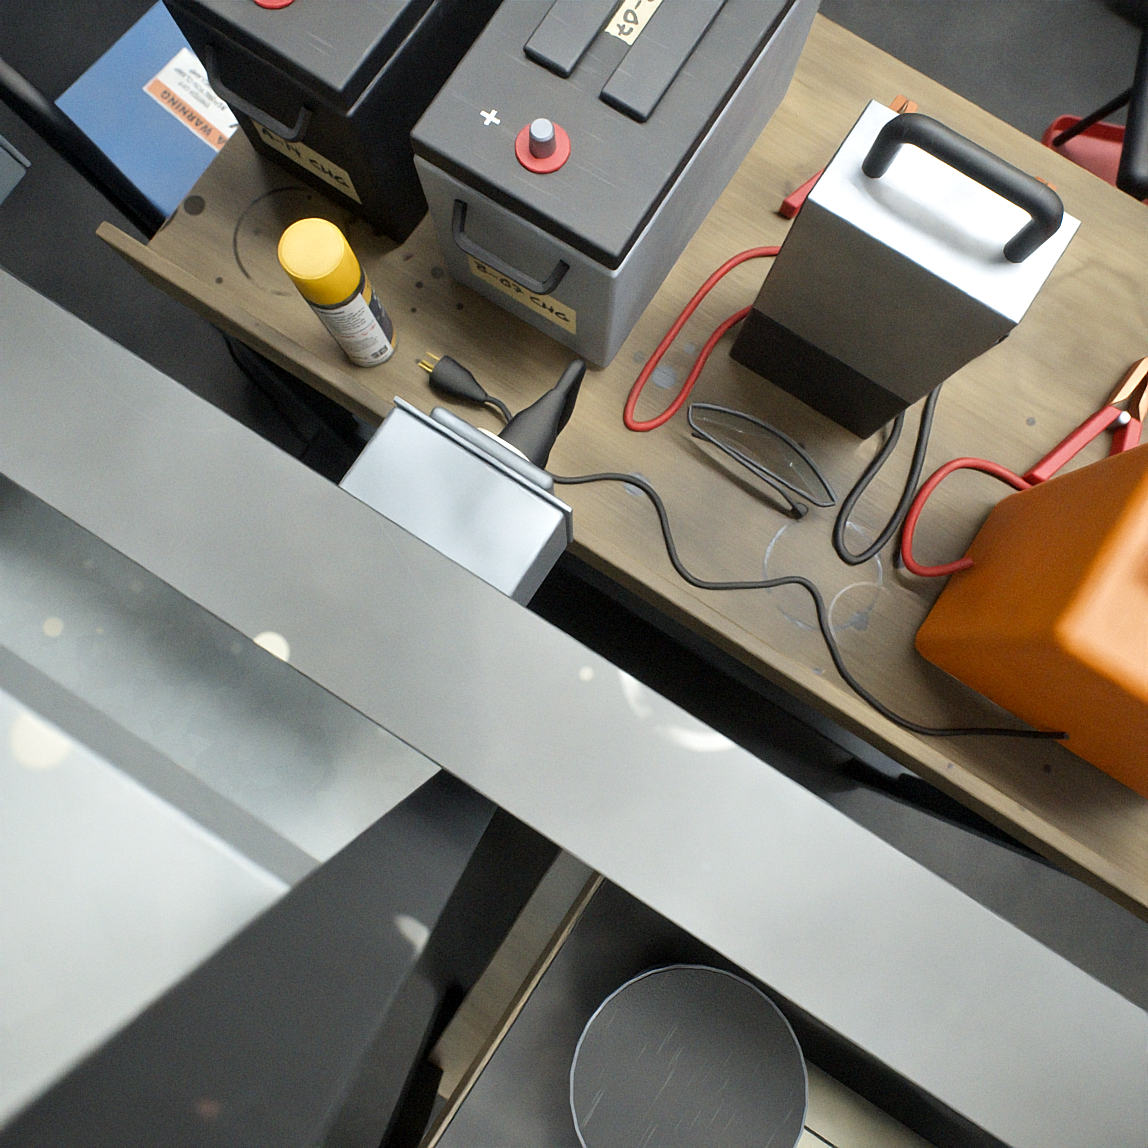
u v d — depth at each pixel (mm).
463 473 408
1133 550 519
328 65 580
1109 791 737
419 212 777
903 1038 286
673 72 573
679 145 575
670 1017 531
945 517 764
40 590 652
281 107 658
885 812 1515
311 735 640
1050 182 801
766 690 1315
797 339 674
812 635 751
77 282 1619
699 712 1533
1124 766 670
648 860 292
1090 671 523
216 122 1038
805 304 620
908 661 749
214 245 789
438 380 748
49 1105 89
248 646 648
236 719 641
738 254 785
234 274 786
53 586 652
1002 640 585
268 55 592
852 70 813
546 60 574
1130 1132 283
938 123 462
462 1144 627
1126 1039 286
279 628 301
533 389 775
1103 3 1698
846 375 680
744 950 289
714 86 580
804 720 1310
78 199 1639
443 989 1476
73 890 175
